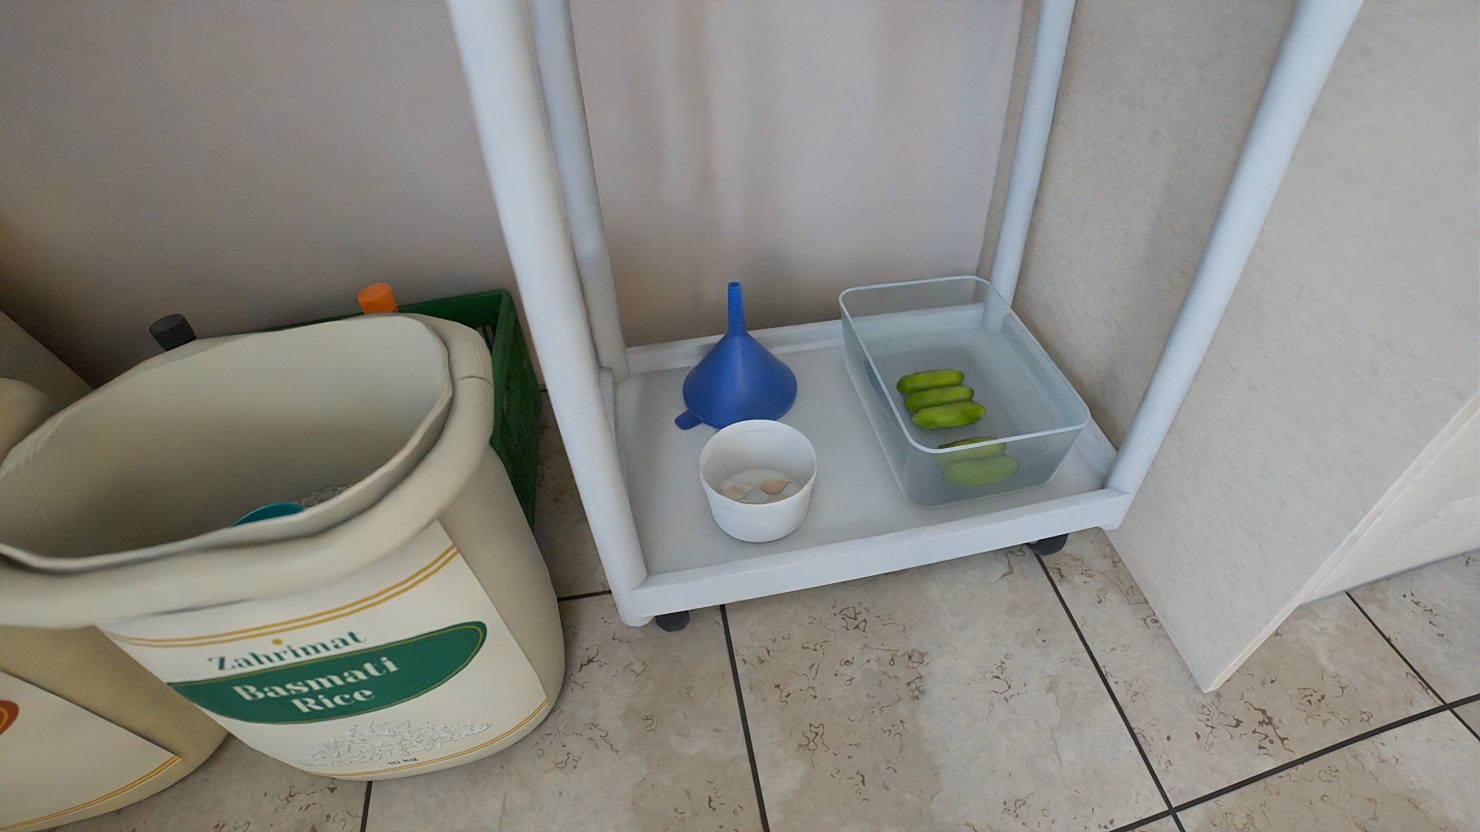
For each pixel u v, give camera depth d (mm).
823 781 536
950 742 558
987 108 772
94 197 606
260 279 708
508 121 267
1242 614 522
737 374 646
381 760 466
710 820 513
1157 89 526
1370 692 569
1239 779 519
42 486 340
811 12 661
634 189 753
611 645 627
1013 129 769
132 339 712
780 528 549
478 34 241
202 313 715
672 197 770
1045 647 622
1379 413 381
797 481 604
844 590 673
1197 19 466
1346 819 490
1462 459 378
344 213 686
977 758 547
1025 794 523
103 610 278
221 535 300
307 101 601
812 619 649
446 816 505
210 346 418
